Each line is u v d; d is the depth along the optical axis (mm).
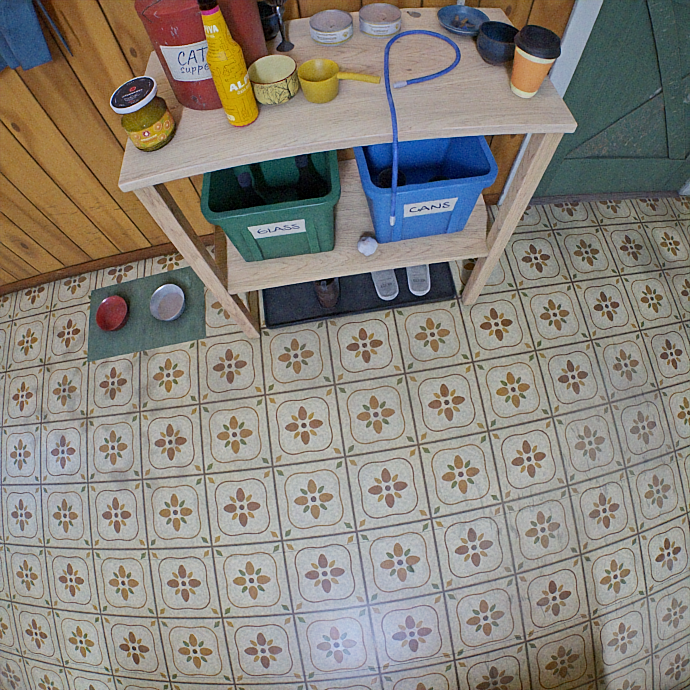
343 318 1391
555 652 1008
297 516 1180
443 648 1035
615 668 967
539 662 1001
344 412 1286
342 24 676
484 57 663
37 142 865
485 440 1248
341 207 1126
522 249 1474
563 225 1511
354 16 740
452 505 1184
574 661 992
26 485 1193
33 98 741
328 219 927
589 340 1351
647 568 1079
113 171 1053
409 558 1133
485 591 1091
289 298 1413
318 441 1257
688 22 767
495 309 1394
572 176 1433
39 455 1232
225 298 1070
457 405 1287
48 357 1360
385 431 1264
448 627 1057
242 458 1240
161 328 1388
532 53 545
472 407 1284
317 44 704
